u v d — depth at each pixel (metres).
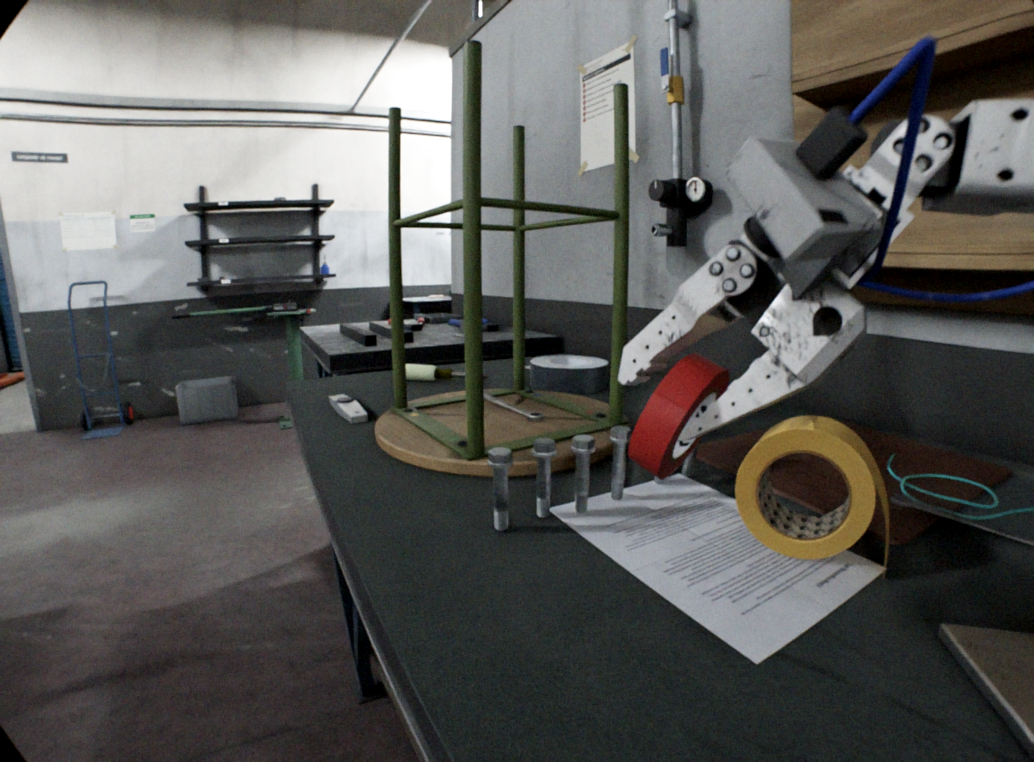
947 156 0.142
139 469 2.568
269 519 2.102
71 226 3.070
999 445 0.524
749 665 0.244
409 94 4.225
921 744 0.181
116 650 1.186
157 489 2.319
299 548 1.877
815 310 0.179
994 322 0.517
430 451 0.550
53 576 1.490
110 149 3.101
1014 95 0.455
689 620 0.288
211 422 3.575
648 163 1.036
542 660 0.259
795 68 0.680
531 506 0.456
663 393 0.221
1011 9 0.392
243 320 3.928
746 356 0.885
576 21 1.165
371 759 0.956
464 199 0.473
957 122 0.146
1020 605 0.263
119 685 1.067
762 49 0.741
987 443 0.536
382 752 0.979
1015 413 0.506
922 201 0.184
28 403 4.069
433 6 4.120
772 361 0.197
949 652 0.232
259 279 3.666
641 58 0.995
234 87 3.467
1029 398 0.492
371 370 1.212
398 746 1.000
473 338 0.500
